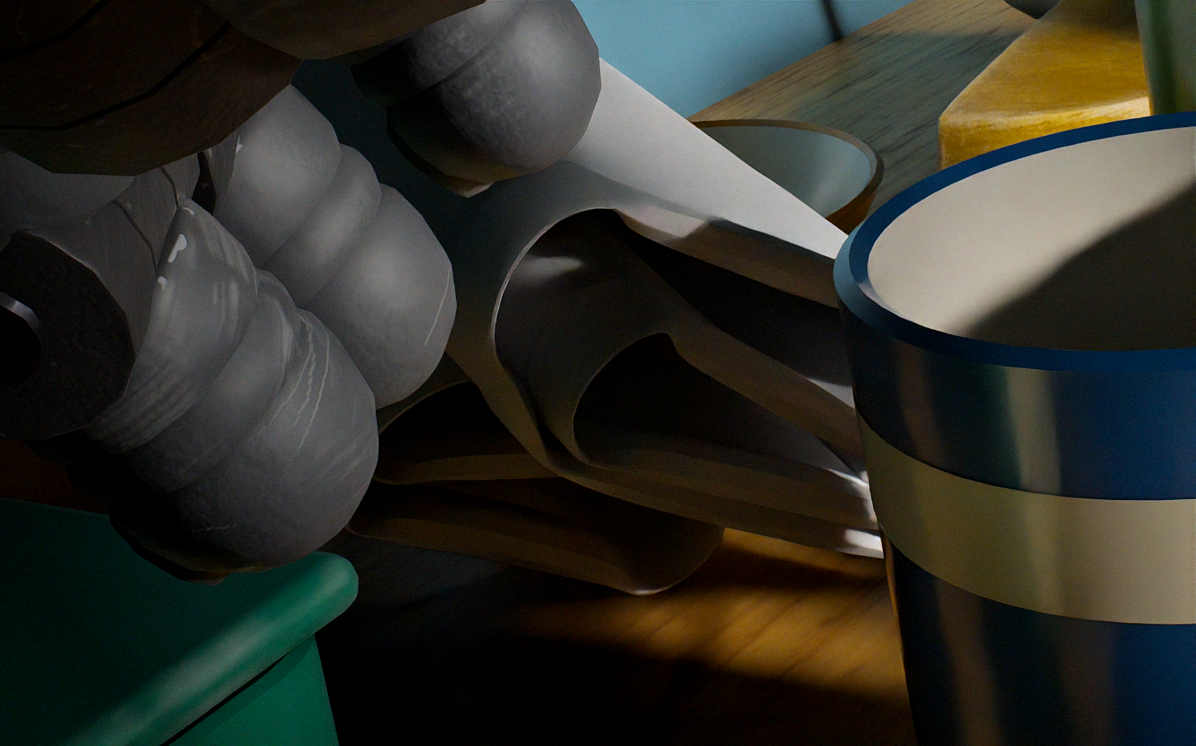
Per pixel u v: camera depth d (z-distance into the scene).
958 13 0.758
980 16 0.751
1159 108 0.433
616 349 0.320
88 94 0.069
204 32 0.069
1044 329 0.318
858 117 0.669
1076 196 0.316
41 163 0.074
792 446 0.378
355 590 0.239
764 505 0.354
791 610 0.407
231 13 0.067
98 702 0.217
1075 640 0.257
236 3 0.066
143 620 0.231
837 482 0.364
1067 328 0.320
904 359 0.261
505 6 0.128
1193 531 0.247
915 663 0.283
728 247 0.333
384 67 0.129
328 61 0.352
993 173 0.311
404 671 0.406
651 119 0.410
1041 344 0.319
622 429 0.337
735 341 0.339
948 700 0.276
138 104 0.070
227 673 0.224
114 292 0.096
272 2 0.066
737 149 0.572
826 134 0.556
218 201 0.114
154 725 0.217
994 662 0.265
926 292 0.305
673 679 0.389
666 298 0.334
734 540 0.435
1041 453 0.251
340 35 0.070
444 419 0.384
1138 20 0.436
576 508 0.428
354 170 0.121
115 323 0.097
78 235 0.096
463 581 0.436
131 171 0.074
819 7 0.742
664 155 0.395
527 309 0.330
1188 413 0.244
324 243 0.118
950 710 0.276
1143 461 0.246
